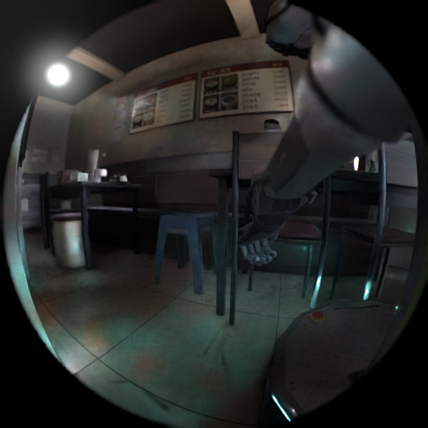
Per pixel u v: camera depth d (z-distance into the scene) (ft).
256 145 2.165
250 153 2.200
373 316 1.209
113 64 6.686
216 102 6.126
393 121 0.188
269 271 4.667
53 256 4.435
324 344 1.048
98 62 5.907
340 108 0.232
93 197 8.818
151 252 5.924
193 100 6.422
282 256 4.535
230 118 6.076
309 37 0.642
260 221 1.039
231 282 2.453
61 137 9.446
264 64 5.412
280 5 0.517
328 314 1.437
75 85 7.398
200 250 3.616
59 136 9.263
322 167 0.439
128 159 7.745
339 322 1.277
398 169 1.505
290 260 4.470
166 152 7.017
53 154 9.077
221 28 5.187
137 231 5.849
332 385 0.636
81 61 5.311
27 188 6.294
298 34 0.650
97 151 4.944
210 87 6.160
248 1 3.403
